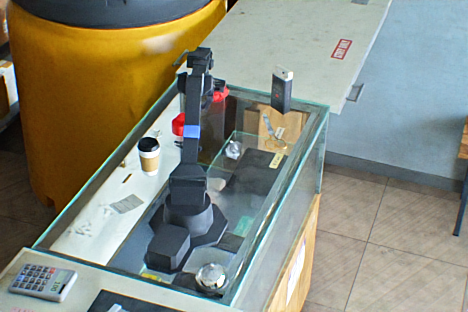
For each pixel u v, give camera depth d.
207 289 1.942
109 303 1.907
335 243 3.542
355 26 3.194
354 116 3.853
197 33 3.224
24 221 3.611
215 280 1.935
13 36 3.274
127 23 3.024
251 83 2.798
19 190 3.797
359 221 3.672
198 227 2.091
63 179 3.497
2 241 3.497
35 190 3.748
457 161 3.787
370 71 3.692
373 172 3.976
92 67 3.113
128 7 2.980
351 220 3.677
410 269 3.418
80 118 3.263
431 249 3.526
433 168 3.855
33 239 3.513
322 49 3.023
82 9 2.976
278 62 2.930
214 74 2.844
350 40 3.091
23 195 3.766
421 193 3.862
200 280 1.944
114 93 3.180
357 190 3.865
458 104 3.625
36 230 3.563
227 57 2.951
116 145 3.325
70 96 3.214
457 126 3.687
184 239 2.027
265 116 2.605
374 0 3.408
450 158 3.792
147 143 2.287
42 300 1.915
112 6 2.967
